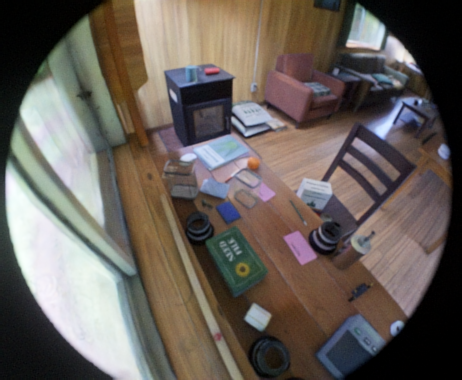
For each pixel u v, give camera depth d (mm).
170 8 1723
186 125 1961
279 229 809
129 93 827
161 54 1998
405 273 1369
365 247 586
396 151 877
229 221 818
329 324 571
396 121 2992
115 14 828
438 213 1776
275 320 583
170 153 1126
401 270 1389
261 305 614
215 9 1922
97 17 790
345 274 683
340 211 1228
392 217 1745
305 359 506
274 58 2711
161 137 2491
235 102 2918
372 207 1040
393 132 2860
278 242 769
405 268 1398
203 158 1081
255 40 2391
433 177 2173
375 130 2855
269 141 2511
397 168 888
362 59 3255
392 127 2974
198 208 869
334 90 2626
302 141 2537
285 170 2146
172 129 2622
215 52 2267
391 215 1761
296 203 904
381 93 3240
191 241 746
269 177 1015
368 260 1459
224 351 446
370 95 3100
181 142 2358
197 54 2185
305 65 2653
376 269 1406
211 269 691
